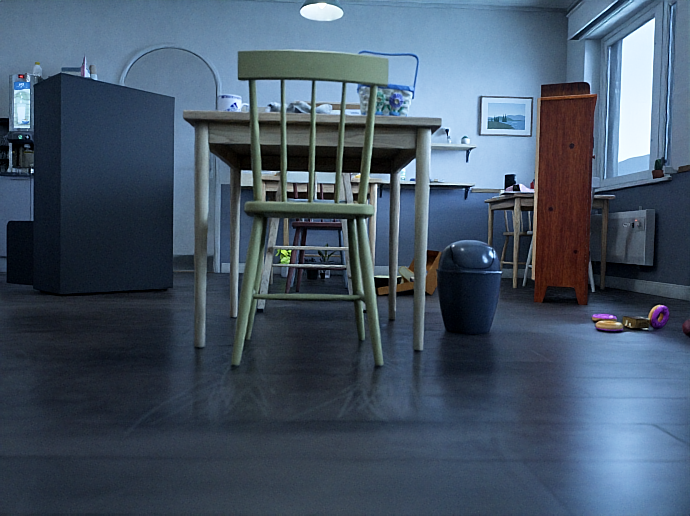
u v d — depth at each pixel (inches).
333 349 72.55
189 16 220.20
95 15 218.89
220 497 30.60
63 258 126.69
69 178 126.93
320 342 77.26
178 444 38.27
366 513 29.16
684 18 151.96
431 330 89.75
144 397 49.21
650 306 131.93
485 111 225.38
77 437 39.15
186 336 79.70
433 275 147.78
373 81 60.76
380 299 135.06
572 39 214.45
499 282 87.38
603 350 75.64
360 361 65.72
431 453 37.62
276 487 31.99
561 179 133.29
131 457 35.84
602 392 54.05
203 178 70.43
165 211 144.65
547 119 134.04
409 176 225.67
